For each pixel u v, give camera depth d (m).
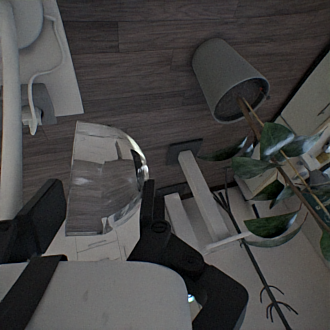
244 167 0.902
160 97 1.585
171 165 2.451
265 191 1.105
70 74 0.436
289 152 1.116
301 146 1.096
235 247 2.971
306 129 1.933
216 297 0.093
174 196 3.020
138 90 1.474
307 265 2.979
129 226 2.483
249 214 3.260
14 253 0.118
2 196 0.171
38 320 0.069
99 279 0.081
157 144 2.038
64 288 0.077
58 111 0.496
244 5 1.250
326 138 2.000
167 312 0.072
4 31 0.277
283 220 0.872
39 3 0.327
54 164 1.810
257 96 1.293
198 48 1.351
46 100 0.419
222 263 2.839
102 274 0.083
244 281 2.762
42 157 1.702
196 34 1.290
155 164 2.321
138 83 1.430
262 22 1.372
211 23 1.267
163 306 0.074
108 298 0.075
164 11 1.135
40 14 0.335
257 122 2.296
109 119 1.600
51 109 0.439
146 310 0.072
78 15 1.034
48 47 0.387
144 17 1.127
